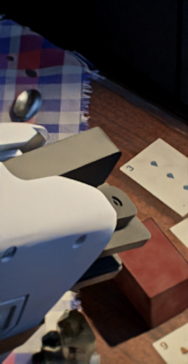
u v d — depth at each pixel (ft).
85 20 7.163
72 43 7.284
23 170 1.008
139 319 2.948
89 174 1.079
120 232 1.275
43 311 1.099
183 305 2.934
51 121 3.476
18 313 1.042
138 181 3.285
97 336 2.918
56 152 1.043
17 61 3.682
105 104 3.519
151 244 2.914
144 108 3.650
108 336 2.916
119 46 6.998
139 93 6.924
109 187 1.295
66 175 1.037
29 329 1.100
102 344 2.900
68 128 3.450
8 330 1.066
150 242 2.919
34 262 0.961
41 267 0.983
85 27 7.221
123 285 2.971
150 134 3.417
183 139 3.395
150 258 2.882
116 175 3.308
